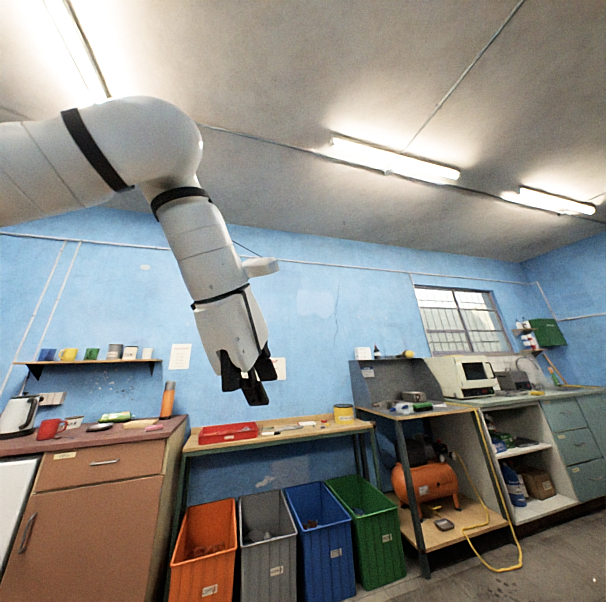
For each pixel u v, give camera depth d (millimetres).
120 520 1039
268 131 1510
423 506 1671
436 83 1287
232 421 1757
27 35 1044
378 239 2877
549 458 1855
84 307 1774
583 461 1847
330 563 1186
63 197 182
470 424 1819
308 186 1985
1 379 1486
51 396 1492
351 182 1961
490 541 1483
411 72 1233
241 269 267
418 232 2757
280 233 2593
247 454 1702
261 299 2216
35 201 172
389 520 1335
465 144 1657
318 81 1256
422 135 1579
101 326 1757
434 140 1618
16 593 887
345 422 1771
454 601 1122
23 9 970
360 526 1281
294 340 2149
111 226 2079
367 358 2143
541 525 1591
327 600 1130
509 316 3155
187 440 1635
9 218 172
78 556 965
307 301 2350
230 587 1053
